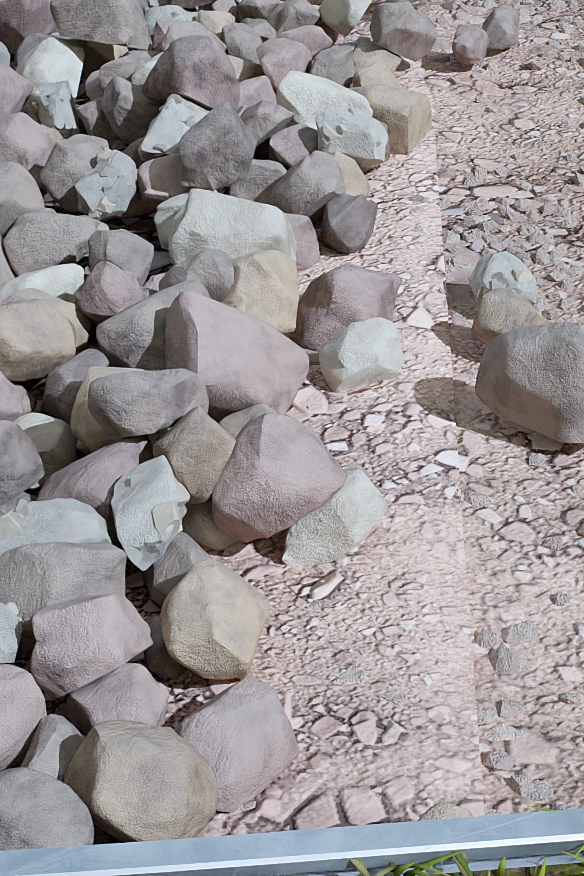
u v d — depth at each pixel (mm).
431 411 781
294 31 1128
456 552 691
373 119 968
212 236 856
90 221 901
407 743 595
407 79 1138
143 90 1040
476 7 1243
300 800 575
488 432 770
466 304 870
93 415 702
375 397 794
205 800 558
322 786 580
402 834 463
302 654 642
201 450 670
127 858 455
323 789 579
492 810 570
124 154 962
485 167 1015
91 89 1097
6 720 581
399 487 729
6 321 756
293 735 592
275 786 582
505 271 849
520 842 461
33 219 900
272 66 1089
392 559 686
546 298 874
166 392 690
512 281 844
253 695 588
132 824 541
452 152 1035
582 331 738
